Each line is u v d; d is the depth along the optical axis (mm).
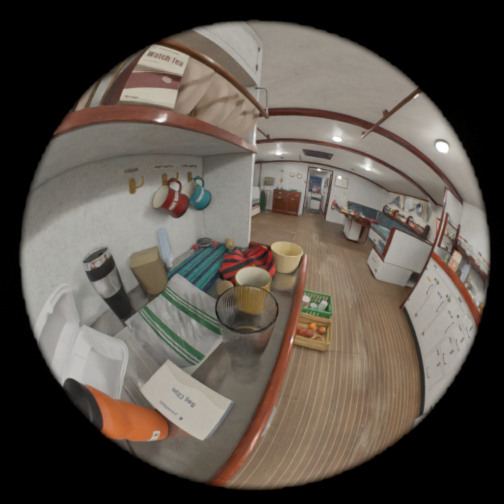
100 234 225
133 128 105
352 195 4267
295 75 383
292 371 866
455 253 412
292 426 452
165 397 107
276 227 3749
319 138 1657
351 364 834
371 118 579
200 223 636
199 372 200
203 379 188
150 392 104
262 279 364
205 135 235
